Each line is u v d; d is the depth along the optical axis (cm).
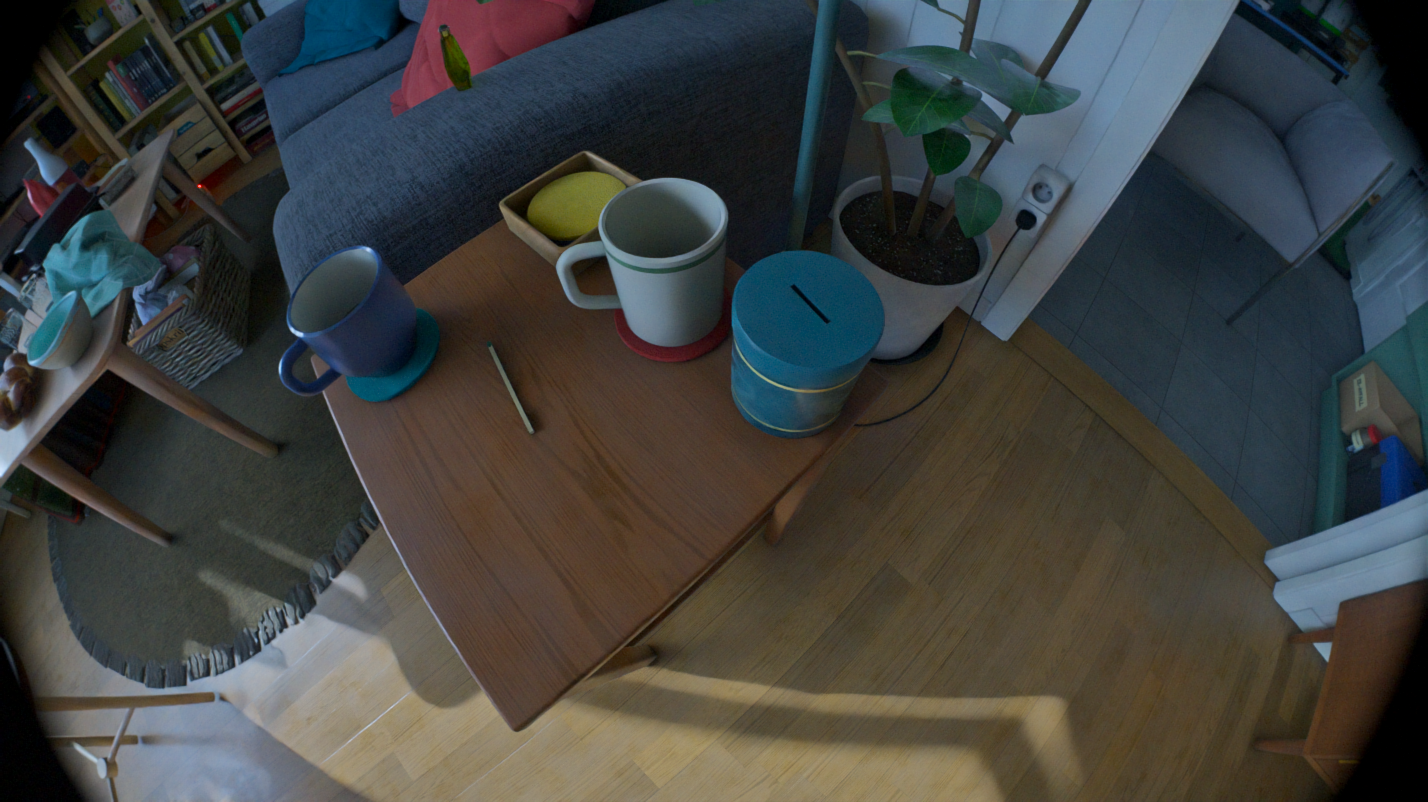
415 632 73.5
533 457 32.3
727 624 75.6
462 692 68.9
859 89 59.0
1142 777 55.2
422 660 71.1
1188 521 79.0
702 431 33.1
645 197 31.9
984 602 75.3
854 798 60.6
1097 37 49.7
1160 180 142.3
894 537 82.1
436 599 27.3
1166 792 52.5
